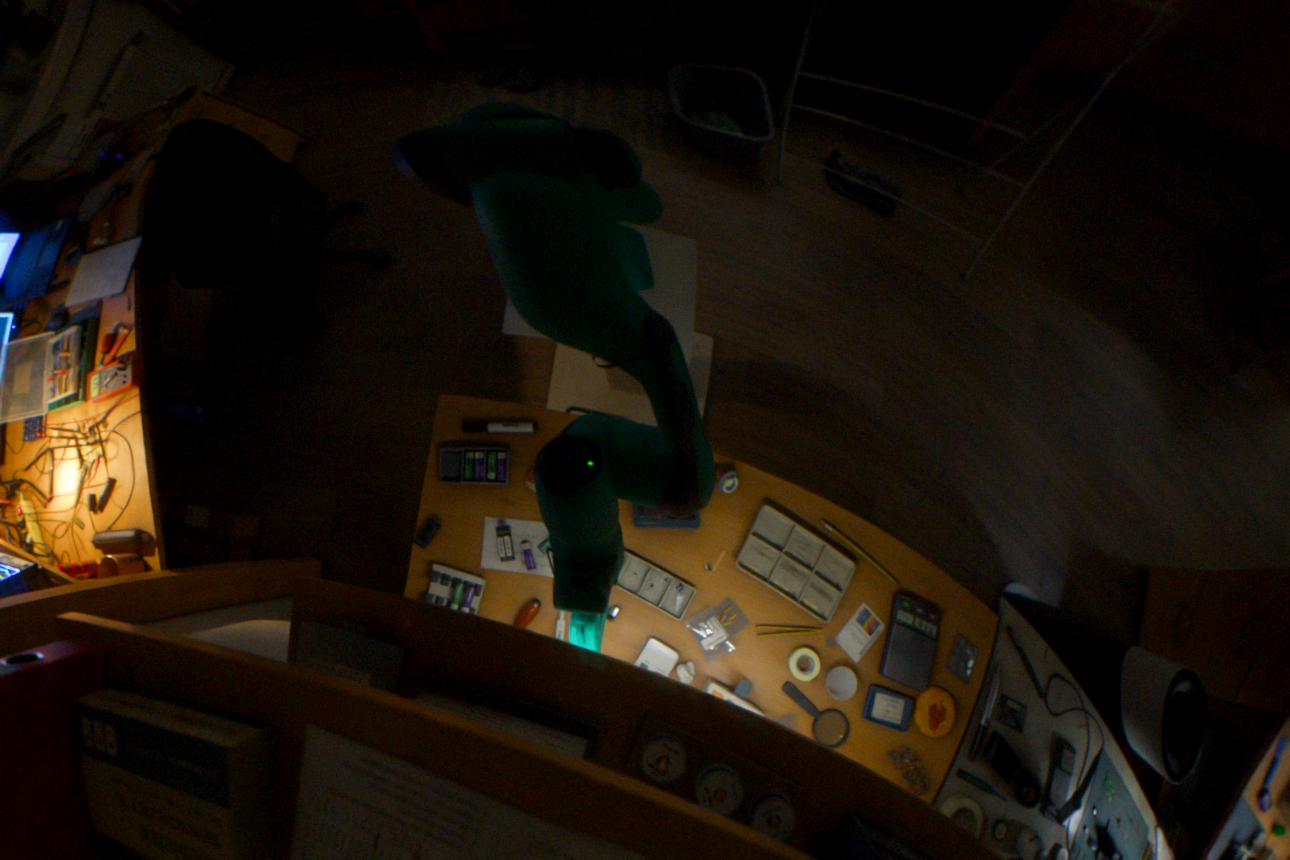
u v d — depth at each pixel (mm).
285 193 648
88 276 825
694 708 516
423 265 1080
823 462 917
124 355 960
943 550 806
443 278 1091
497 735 282
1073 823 437
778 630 710
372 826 337
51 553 1356
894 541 521
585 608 569
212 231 855
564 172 153
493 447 767
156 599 1235
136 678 377
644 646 827
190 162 384
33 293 795
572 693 575
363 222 1021
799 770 484
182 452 1799
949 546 784
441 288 1116
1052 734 433
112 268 796
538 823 284
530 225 203
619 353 311
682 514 464
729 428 1016
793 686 731
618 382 1030
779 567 658
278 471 1690
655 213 255
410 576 973
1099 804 348
